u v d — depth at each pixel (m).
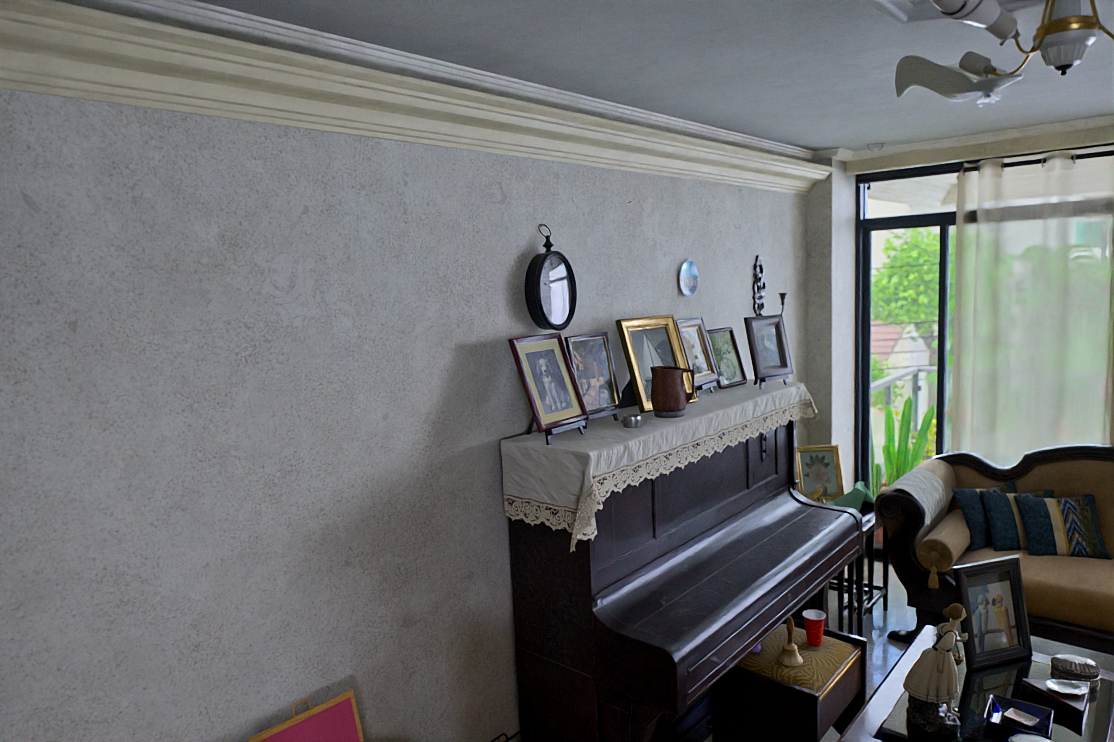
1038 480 3.682
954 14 1.285
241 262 1.766
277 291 1.838
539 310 2.479
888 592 4.154
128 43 1.456
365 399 2.048
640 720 2.190
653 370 2.663
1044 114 3.327
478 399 2.370
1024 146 3.693
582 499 2.128
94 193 1.527
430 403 2.222
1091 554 3.428
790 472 3.344
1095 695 3.100
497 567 2.470
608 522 2.325
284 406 1.867
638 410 2.820
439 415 2.251
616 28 1.898
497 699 2.500
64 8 1.336
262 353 1.816
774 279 3.960
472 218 2.314
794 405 3.252
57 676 1.517
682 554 2.654
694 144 3.012
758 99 2.772
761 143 3.651
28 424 1.459
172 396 1.662
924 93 2.798
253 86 1.703
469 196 2.301
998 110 3.188
